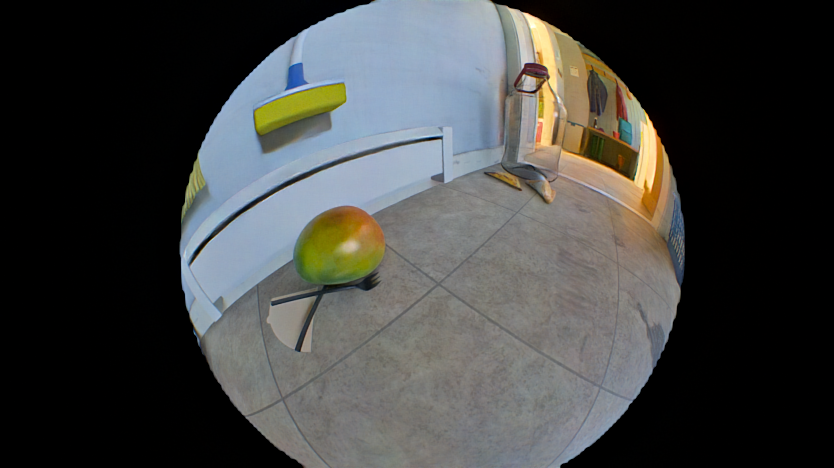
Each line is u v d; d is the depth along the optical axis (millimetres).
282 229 254
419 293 268
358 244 233
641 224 400
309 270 213
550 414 113
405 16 170
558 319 210
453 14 212
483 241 353
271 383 133
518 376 161
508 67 528
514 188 565
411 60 297
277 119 144
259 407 88
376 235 258
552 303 232
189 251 81
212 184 129
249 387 107
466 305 247
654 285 190
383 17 147
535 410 123
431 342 208
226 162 142
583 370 142
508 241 350
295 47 76
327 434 102
